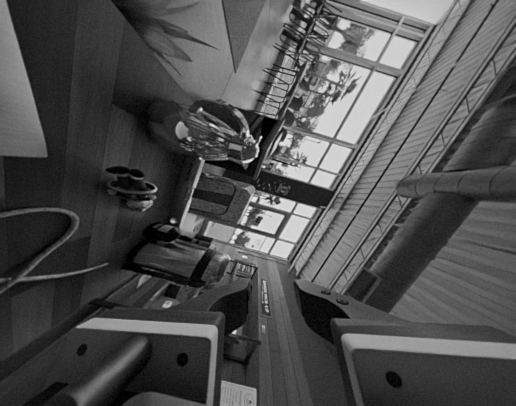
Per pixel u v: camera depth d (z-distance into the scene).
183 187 0.394
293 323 1.776
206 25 0.951
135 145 0.226
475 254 0.999
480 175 0.798
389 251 1.083
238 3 1.112
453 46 2.010
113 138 0.192
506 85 0.871
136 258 0.339
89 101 0.153
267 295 1.773
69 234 0.192
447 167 0.996
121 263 0.330
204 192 0.884
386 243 1.619
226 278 2.253
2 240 0.142
